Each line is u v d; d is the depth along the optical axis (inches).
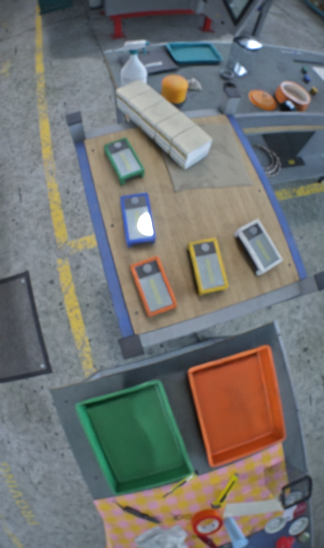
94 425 32.85
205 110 31.01
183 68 44.79
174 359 35.42
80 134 28.13
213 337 62.60
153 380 31.98
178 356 35.53
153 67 43.49
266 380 34.46
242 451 31.04
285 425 33.79
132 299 25.77
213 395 34.39
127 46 32.98
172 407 34.06
